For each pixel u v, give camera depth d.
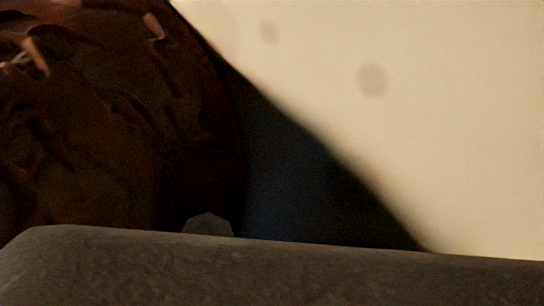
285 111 0.307
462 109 0.278
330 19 0.290
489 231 0.285
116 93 0.288
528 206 0.277
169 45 0.308
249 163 0.320
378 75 0.288
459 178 0.285
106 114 0.283
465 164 0.282
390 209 0.299
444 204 0.290
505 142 0.274
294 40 0.298
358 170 0.301
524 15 0.261
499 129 0.274
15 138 0.266
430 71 0.279
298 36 0.297
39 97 0.272
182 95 0.303
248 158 0.320
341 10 0.287
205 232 0.051
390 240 0.303
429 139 0.286
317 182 0.309
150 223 0.291
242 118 0.316
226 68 0.313
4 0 0.307
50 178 0.269
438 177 0.288
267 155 0.316
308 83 0.300
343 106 0.297
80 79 0.282
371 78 0.289
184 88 0.305
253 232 0.328
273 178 0.317
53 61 0.281
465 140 0.280
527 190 0.275
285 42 0.300
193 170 0.306
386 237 0.303
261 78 0.308
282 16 0.298
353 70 0.291
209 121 0.307
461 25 0.270
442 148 0.284
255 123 0.314
